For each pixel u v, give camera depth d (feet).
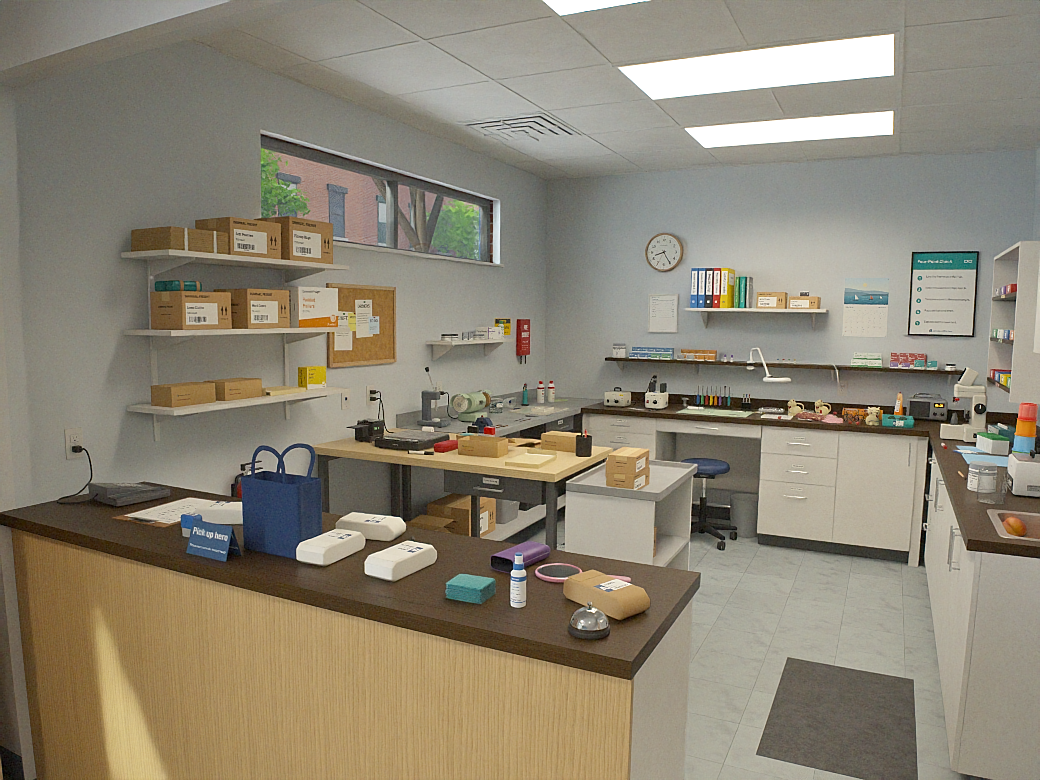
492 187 17.963
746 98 12.677
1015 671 7.455
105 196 9.121
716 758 8.711
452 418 16.398
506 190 18.608
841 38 9.661
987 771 7.643
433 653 5.288
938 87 11.659
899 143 15.527
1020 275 11.386
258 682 6.132
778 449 16.616
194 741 6.597
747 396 18.812
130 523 7.280
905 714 9.580
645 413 17.840
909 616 12.932
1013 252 12.596
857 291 17.422
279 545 6.361
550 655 4.738
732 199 18.525
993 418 16.328
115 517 7.447
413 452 12.091
